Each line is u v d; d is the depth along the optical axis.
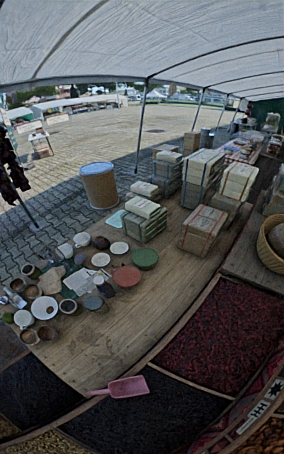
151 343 0.578
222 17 0.375
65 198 2.703
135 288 0.798
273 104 5.480
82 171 2.046
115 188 2.335
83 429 0.167
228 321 0.481
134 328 0.637
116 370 0.477
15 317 0.598
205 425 0.179
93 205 2.416
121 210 1.266
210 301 0.584
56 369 0.457
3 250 1.865
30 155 5.000
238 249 0.743
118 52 0.880
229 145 2.564
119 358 0.524
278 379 0.236
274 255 0.552
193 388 0.325
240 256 0.712
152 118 9.868
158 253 0.961
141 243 1.023
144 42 0.764
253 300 0.535
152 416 0.226
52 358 0.499
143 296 0.763
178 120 9.042
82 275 0.856
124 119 9.975
